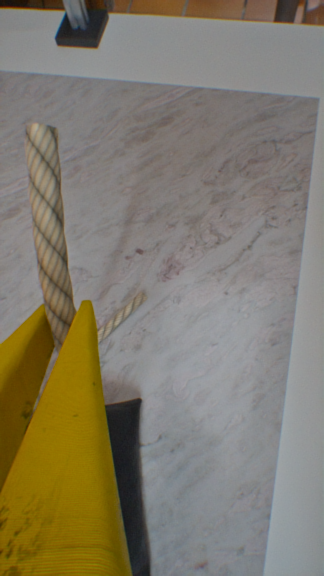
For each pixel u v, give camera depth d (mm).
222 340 346
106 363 350
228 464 312
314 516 295
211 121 430
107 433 86
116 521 58
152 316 361
